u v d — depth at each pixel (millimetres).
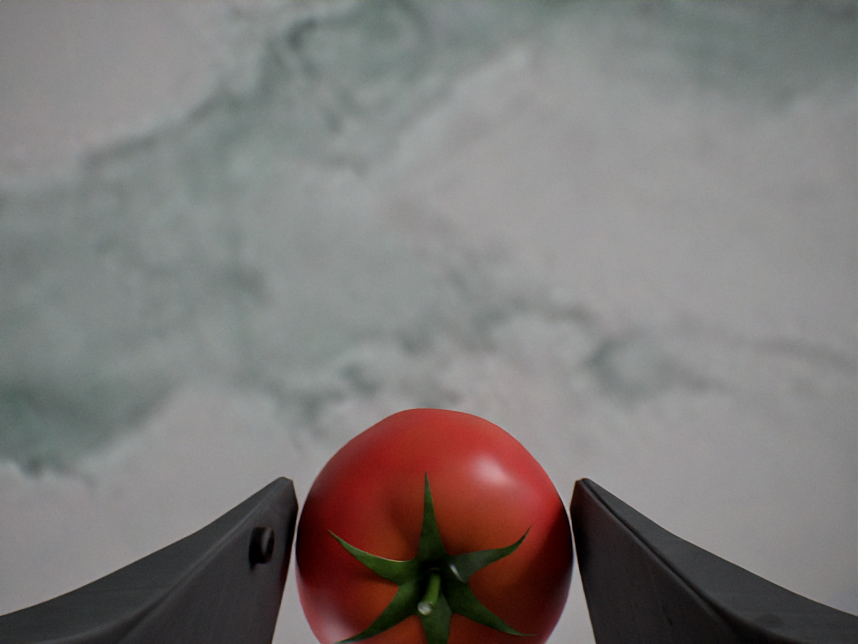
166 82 220
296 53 215
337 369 223
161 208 224
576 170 210
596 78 207
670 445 215
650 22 205
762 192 206
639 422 215
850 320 207
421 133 214
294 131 218
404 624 132
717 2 202
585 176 210
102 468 234
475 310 217
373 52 213
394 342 221
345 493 134
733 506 215
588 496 133
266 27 216
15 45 224
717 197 207
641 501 217
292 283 222
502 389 219
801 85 202
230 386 227
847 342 207
